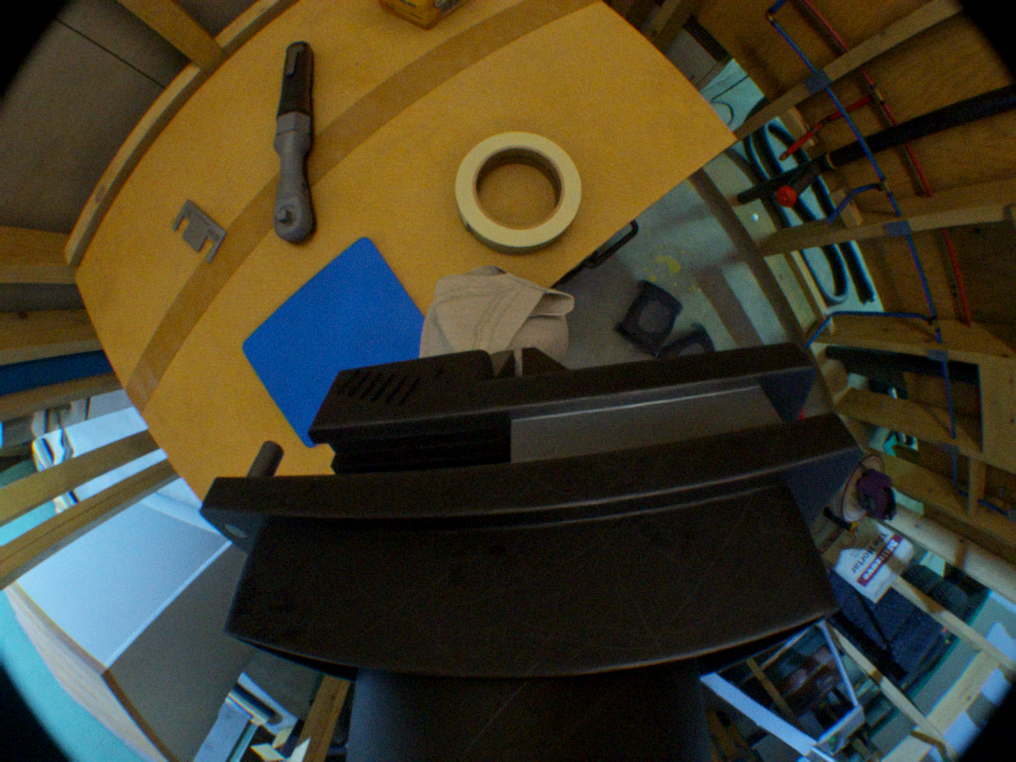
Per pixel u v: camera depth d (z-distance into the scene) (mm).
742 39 650
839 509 1063
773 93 725
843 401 1264
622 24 310
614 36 313
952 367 627
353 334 345
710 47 808
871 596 1033
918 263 569
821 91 581
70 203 270
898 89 373
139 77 233
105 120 234
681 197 1164
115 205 296
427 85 314
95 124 222
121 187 304
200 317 334
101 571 649
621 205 346
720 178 1119
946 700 369
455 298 168
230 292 334
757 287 1228
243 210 320
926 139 392
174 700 579
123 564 739
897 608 965
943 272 562
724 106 1111
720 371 52
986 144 235
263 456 61
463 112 322
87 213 282
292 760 656
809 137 635
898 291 773
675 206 1168
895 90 383
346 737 937
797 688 1089
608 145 335
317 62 298
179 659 678
